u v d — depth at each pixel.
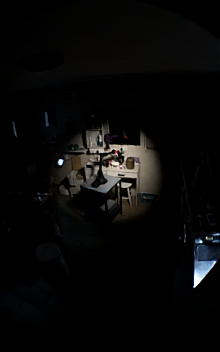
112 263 2.004
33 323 1.055
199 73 1.548
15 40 0.432
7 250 2.117
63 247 1.664
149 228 2.544
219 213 1.343
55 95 2.893
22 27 0.337
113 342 0.910
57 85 2.766
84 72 1.890
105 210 2.423
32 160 3.533
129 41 0.730
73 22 0.420
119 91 2.538
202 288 0.641
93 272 1.881
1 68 0.761
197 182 1.848
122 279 1.751
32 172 3.469
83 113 2.920
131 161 2.670
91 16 0.385
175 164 2.832
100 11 0.347
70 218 2.916
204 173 2.075
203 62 0.961
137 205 3.123
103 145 2.886
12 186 2.301
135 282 1.686
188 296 0.800
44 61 0.818
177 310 0.885
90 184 2.495
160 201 3.155
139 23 0.456
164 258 1.962
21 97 2.963
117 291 1.589
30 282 1.647
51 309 1.311
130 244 2.290
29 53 0.684
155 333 0.951
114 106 2.693
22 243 2.179
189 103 2.255
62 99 2.896
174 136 2.609
